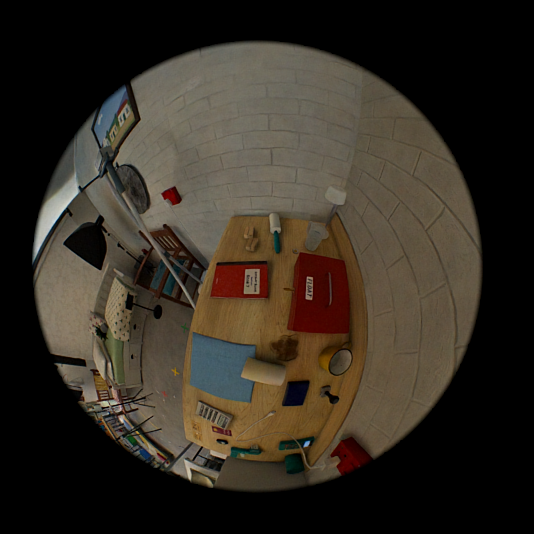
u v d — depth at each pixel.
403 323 0.082
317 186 0.409
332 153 0.241
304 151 0.279
